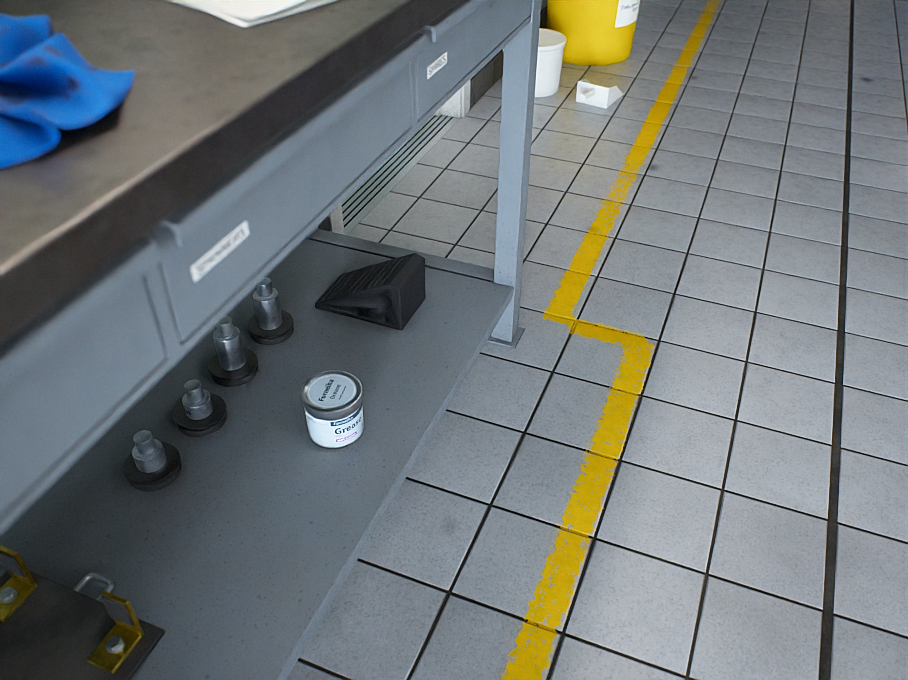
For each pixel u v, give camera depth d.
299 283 1.705
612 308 1.901
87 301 0.510
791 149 2.570
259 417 1.389
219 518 1.218
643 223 2.207
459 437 1.572
